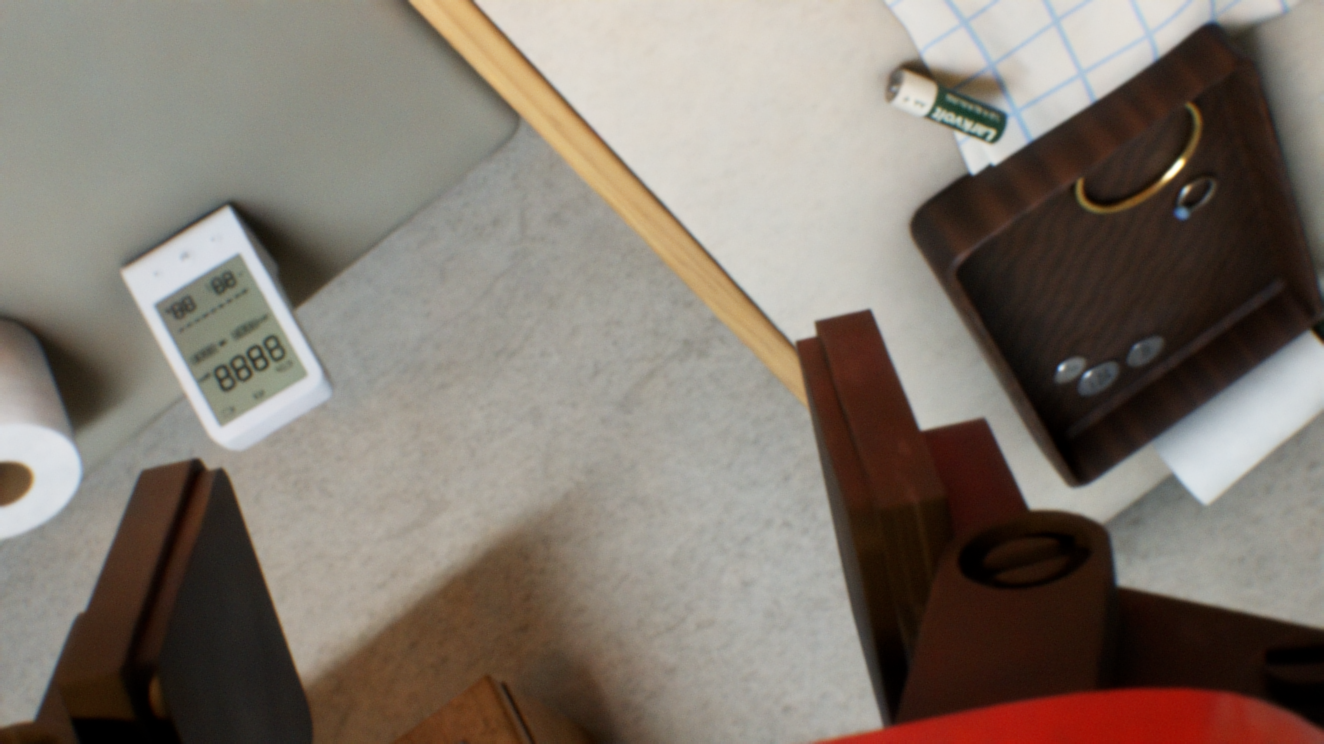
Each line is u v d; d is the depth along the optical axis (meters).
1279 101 0.930
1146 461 1.124
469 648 1.334
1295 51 0.907
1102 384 1.028
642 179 0.780
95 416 1.377
